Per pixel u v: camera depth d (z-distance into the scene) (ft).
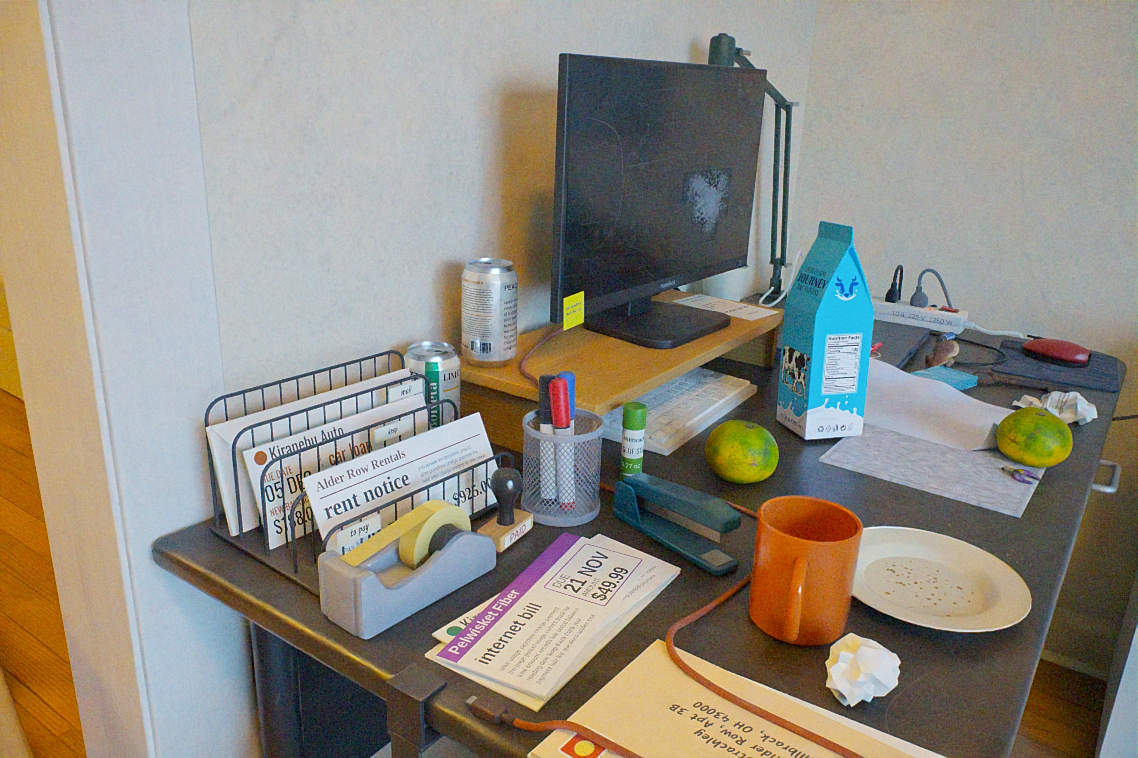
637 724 1.867
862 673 1.989
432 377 3.192
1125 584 5.882
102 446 2.511
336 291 3.108
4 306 9.902
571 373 2.878
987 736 1.962
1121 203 5.374
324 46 2.846
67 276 2.383
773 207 5.821
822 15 6.131
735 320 4.231
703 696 1.961
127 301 2.444
